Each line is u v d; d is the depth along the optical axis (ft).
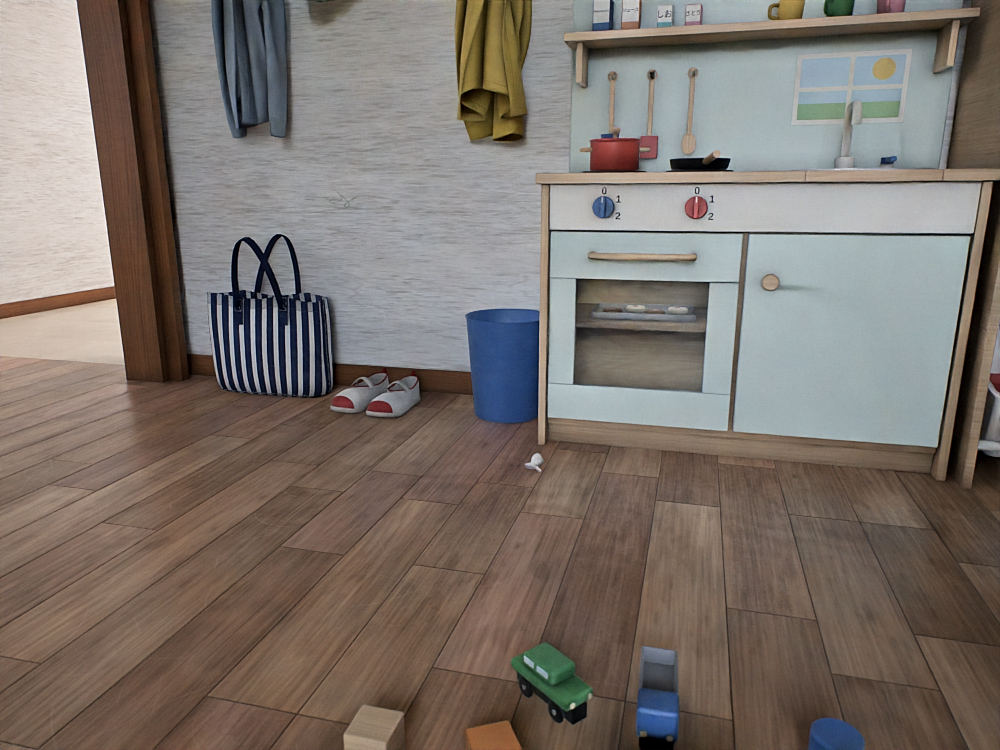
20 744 2.293
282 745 2.279
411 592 3.142
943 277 4.100
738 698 2.487
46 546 3.563
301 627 2.893
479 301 5.999
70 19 10.724
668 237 4.434
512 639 2.812
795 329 4.368
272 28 5.556
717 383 4.563
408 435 5.166
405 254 6.071
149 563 3.396
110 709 2.442
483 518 3.852
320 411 5.736
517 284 5.881
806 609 3.014
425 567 3.351
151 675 2.611
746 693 2.511
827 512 3.922
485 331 5.253
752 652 2.734
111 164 6.213
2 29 9.720
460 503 4.042
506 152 5.656
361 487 4.259
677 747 2.268
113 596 3.121
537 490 4.211
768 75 4.968
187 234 6.571
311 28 5.829
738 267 4.369
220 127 6.239
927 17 4.381
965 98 4.602
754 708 2.439
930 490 4.211
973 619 2.948
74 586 3.202
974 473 4.464
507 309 5.787
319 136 6.025
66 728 2.358
